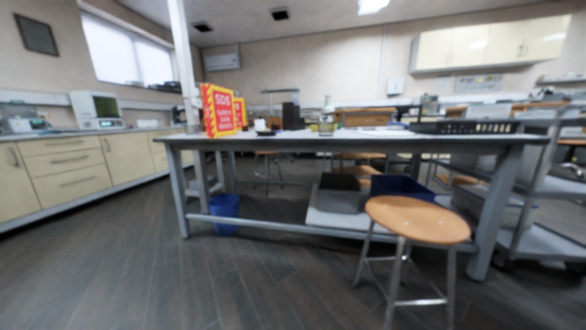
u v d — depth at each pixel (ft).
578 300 2.730
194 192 6.172
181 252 3.961
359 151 2.991
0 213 4.414
